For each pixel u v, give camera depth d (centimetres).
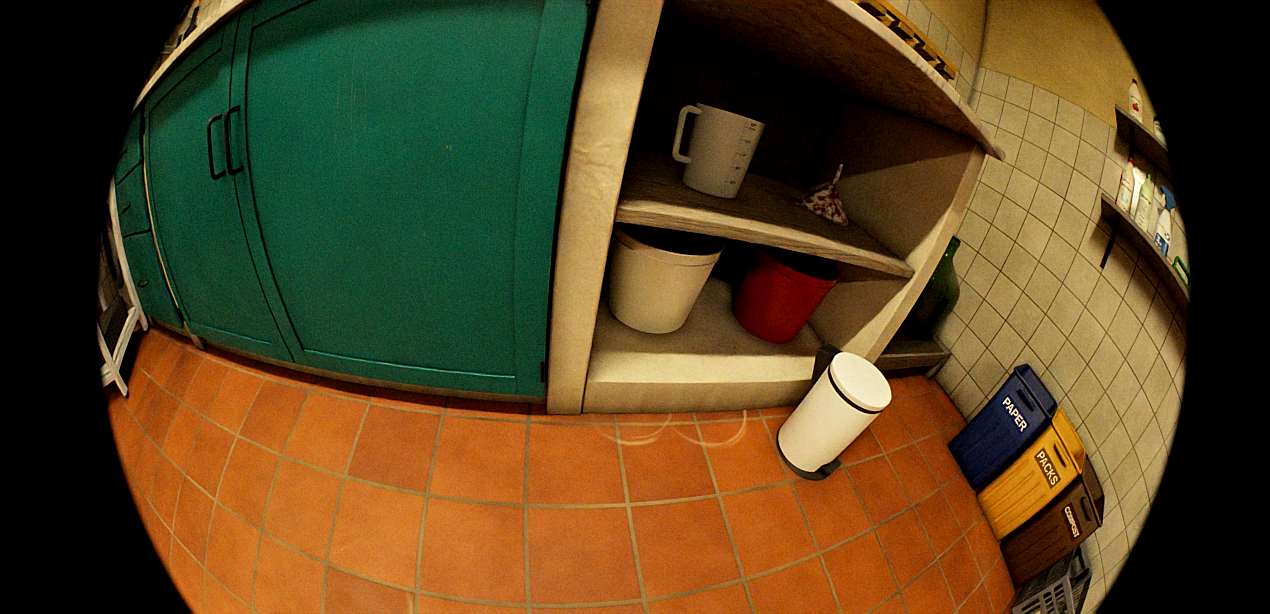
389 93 29.4
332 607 23.0
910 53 30.9
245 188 26.6
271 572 19.2
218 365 42.1
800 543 57.1
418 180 37.6
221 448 28.8
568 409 73.5
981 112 85.1
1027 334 74.0
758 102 90.1
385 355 54.1
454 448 60.2
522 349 57.7
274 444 40.2
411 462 54.1
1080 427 39.5
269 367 53.1
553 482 60.8
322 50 21.5
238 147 21.9
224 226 27.9
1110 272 31.5
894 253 74.5
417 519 45.4
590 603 42.6
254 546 20.2
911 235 68.8
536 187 41.5
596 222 48.3
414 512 46.2
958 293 111.6
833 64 56.2
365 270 43.2
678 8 52.5
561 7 28.1
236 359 47.7
